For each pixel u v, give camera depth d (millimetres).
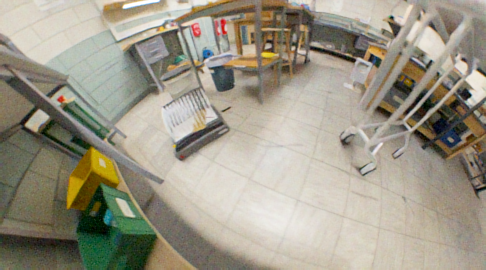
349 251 469
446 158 851
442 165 794
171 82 687
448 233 386
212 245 472
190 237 475
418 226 483
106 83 623
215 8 389
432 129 874
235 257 454
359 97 1290
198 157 729
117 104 904
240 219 556
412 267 344
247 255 465
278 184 664
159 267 247
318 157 764
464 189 589
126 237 181
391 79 287
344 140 789
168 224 489
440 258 306
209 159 725
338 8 1647
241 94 1129
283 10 547
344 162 752
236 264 436
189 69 745
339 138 862
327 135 870
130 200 346
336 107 1086
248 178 674
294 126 898
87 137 152
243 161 729
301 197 629
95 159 283
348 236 512
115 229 262
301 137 844
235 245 486
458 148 657
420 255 371
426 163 792
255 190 640
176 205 554
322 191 648
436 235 412
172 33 1102
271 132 857
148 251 261
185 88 808
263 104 1034
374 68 1193
